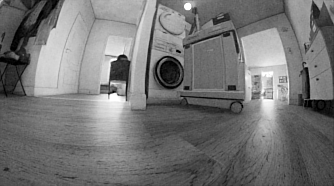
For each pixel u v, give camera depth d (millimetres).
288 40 842
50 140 93
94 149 148
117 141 211
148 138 260
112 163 125
